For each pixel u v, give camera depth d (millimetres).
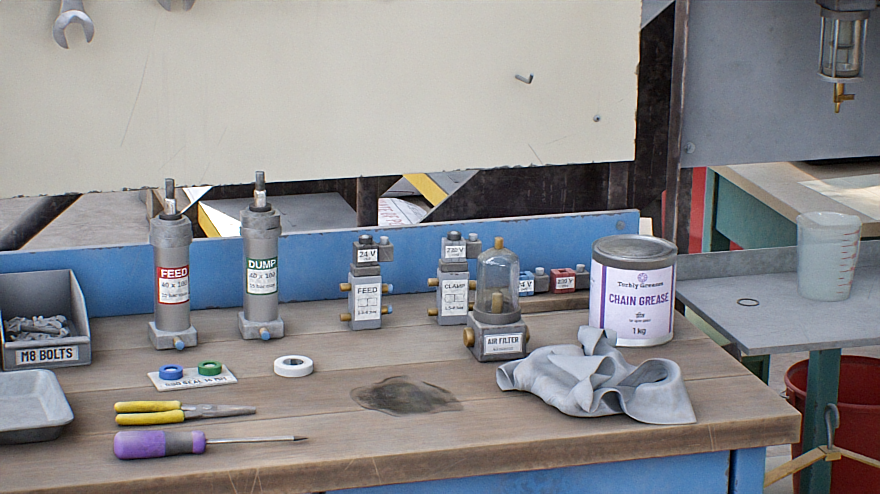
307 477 2485
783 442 2656
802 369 4009
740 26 3078
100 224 6278
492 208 3151
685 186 3134
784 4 3088
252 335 2861
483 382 2730
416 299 3033
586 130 3039
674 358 2827
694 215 5637
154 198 6225
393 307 2999
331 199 3798
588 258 3120
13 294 2878
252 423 2586
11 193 2830
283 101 2899
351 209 3742
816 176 3767
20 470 2439
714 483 2680
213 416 2598
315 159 2937
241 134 2896
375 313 2904
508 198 3153
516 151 3018
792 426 2653
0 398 2639
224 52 2856
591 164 3175
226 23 2846
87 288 2917
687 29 3022
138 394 2668
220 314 2957
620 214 3113
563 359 2654
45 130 2818
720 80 3094
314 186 3828
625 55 3023
